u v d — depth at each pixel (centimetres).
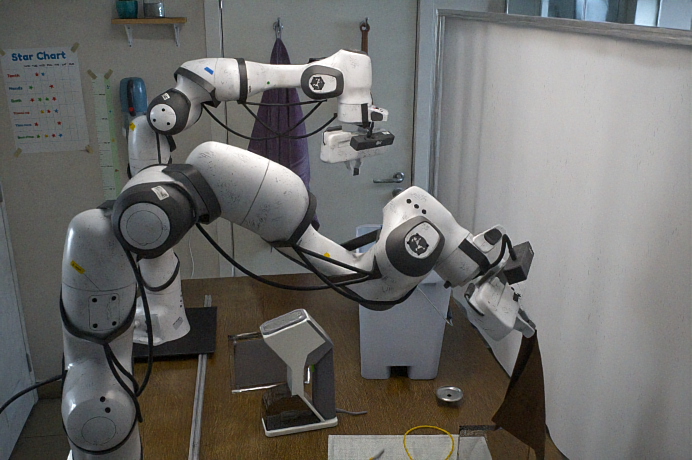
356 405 170.5
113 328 104.1
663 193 111.3
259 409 168.6
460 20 211.5
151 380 180.9
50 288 301.5
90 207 292.7
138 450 115.0
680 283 108.9
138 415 107.8
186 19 270.7
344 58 168.5
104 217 101.3
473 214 210.7
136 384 110.5
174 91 172.0
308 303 226.4
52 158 283.5
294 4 279.4
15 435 283.9
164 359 191.4
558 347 154.3
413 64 295.3
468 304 106.5
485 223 197.9
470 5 290.4
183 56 278.7
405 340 177.3
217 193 99.0
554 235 151.7
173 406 169.6
